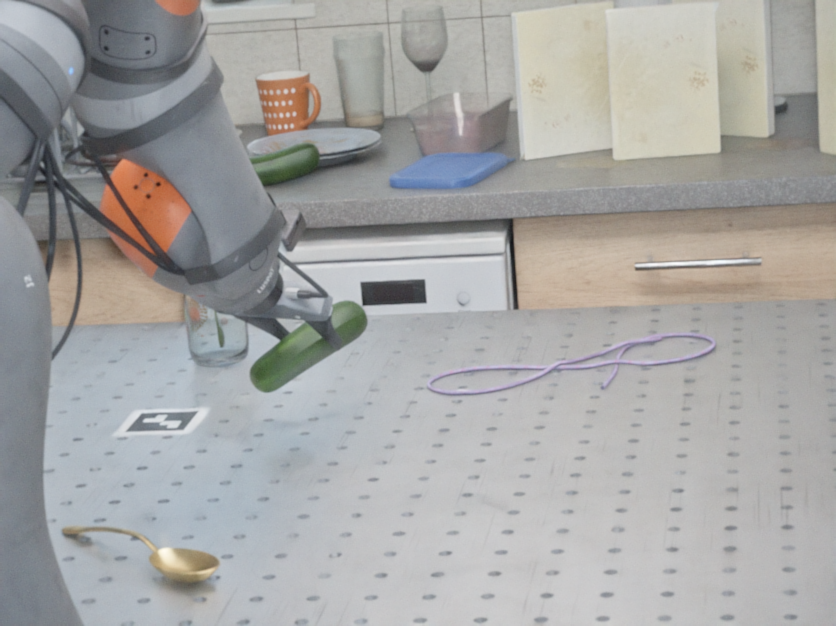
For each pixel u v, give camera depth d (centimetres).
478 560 190.1
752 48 301.5
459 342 258.8
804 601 175.7
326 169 306.9
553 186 283.0
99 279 297.6
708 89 293.4
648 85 293.4
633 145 295.7
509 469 212.9
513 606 179.5
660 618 175.3
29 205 298.8
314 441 226.4
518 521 198.7
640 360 245.5
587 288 288.7
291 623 179.8
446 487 209.3
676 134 295.1
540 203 282.3
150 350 266.5
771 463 208.5
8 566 157.4
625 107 294.3
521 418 228.3
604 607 177.8
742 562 184.8
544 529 196.2
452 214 284.2
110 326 279.4
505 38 338.9
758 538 189.9
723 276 285.8
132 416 240.2
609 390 235.4
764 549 187.3
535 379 241.6
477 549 192.7
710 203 279.2
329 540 197.9
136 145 190.8
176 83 188.8
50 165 166.2
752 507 197.4
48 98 164.7
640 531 193.8
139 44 183.7
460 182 286.8
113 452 228.4
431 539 196.0
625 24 291.1
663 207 280.2
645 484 205.6
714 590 179.4
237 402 242.2
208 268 199.6
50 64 164.3
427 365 250.4
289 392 245.0
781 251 283.8
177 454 225.8
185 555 193.7
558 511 200.4
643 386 235.8
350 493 209.8
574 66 300.6
